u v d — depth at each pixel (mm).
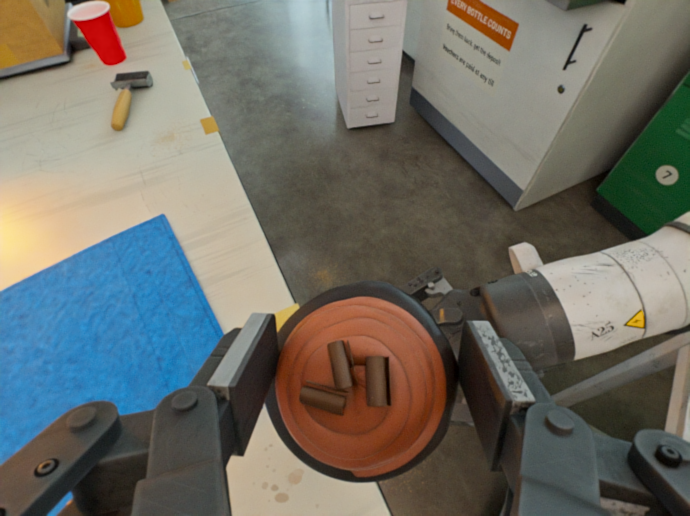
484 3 1365
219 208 615
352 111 1944
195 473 53
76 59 919
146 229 585
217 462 56
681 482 57
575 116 1264
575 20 1084
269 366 110
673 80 1399
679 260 235
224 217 603
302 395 94
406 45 2389
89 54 932
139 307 506
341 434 96
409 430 98
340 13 1645
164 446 64
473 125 1693
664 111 1250
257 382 98
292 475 392
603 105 1296
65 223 602
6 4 747
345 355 95
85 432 66
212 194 634
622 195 1510
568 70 1168
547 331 245
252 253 561
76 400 435
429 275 321
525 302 253
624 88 1271
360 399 93
